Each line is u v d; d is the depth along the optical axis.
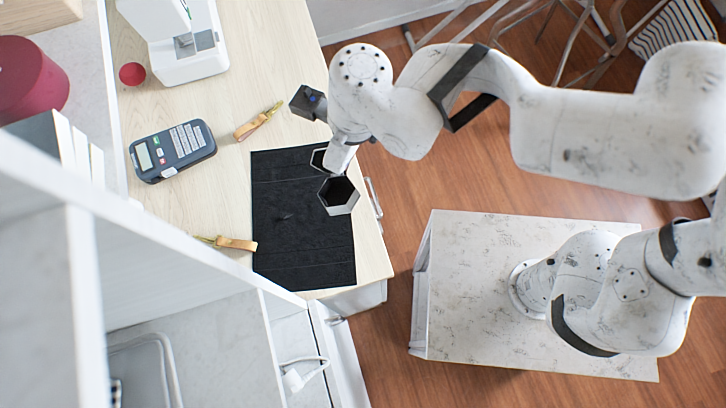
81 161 0.496
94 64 0.587
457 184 1.817
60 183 0.212
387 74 0.497
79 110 0.565
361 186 1.023
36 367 0.192
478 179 1.819
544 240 0.952
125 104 1.129
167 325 0.528
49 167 0.207
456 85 0.473
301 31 1.179
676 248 0.482
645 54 1.802
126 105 1.128
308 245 0.981
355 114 0.512
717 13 2.031
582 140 0.376
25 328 0.198
